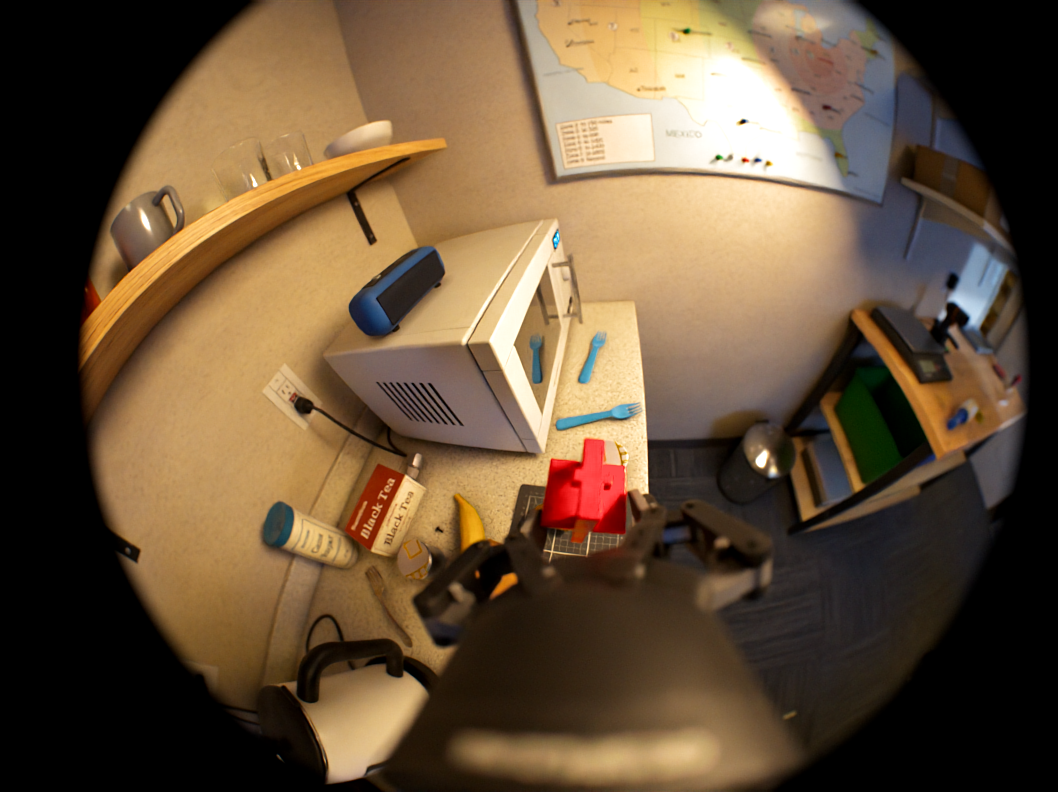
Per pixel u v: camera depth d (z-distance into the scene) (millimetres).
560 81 336
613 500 160
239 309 234
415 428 451
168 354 115
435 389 335
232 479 203
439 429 430
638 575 67
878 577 415
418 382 331
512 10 218
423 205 581
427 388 338
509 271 373
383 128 301
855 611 382
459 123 422
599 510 127
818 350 678
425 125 421
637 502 136
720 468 1126
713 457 1194
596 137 419
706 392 939
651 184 481
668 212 520
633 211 537
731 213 479
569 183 513
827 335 625
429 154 446
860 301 497
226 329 214
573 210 560
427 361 294
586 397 507
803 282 537
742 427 1074
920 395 266
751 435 866
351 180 315
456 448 478
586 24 233
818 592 553
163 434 99
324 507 360
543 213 576
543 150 463
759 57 193
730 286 616
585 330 651
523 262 382
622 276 668
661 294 684
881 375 560
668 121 363
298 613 217
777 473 736
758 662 458
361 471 470
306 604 243
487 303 311
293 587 235
